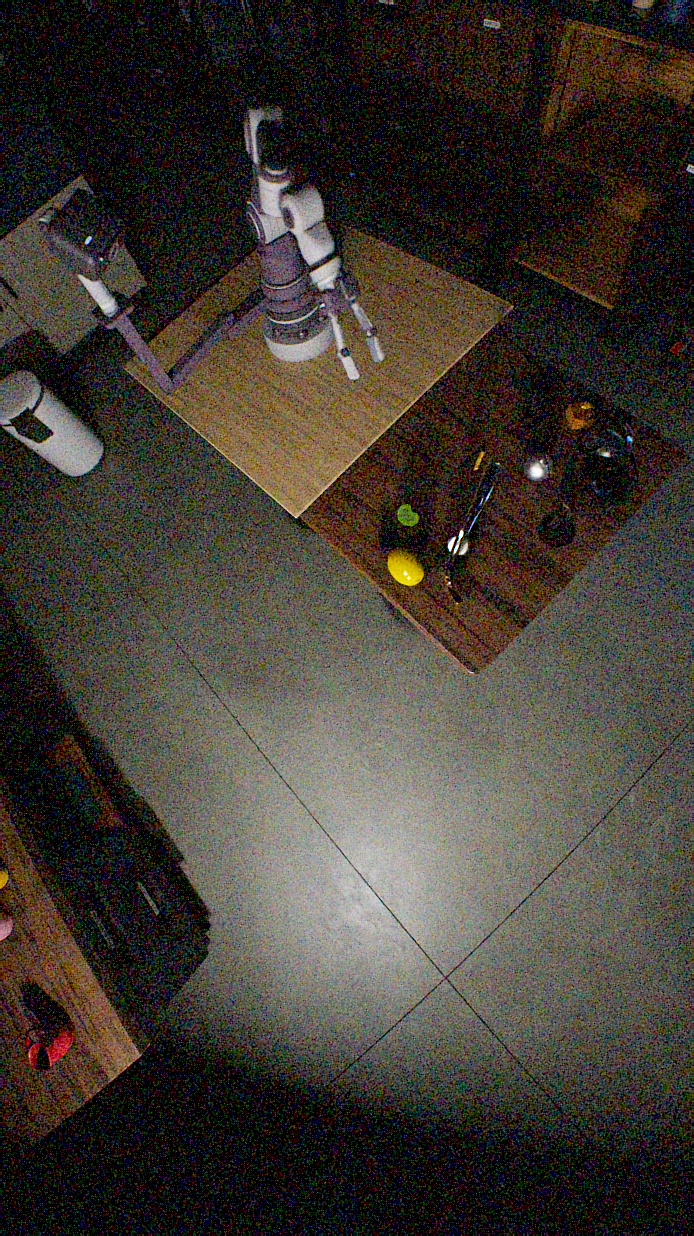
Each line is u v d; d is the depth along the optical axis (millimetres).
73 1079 790
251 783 1426
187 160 2571
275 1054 1189
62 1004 836
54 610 1776
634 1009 1057
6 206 1491
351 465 826
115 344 2171
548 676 1340
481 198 1576
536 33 1049
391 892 1258
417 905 1235
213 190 2409
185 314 1027
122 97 3072
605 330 1603
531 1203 967
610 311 1593
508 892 1199
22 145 1394
